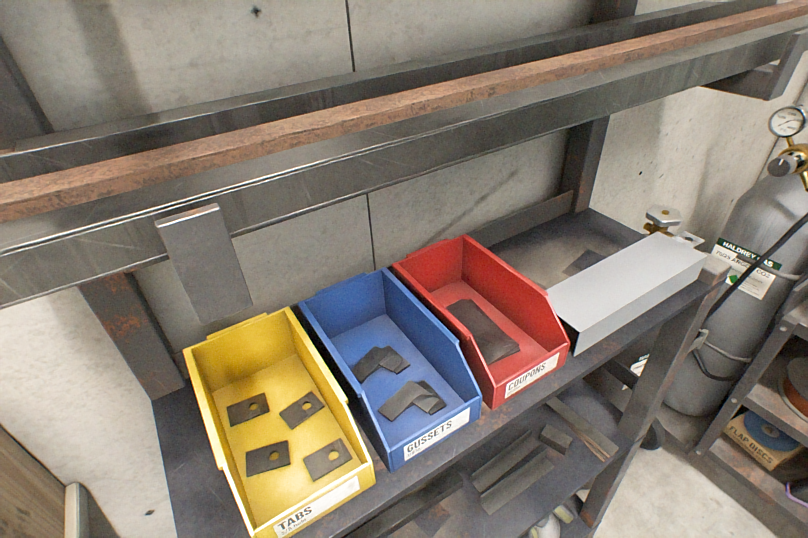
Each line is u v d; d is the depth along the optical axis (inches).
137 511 24.45
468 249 22.56
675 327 25.82
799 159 32.12
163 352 18.00
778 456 43.78
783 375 42.64
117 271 7.78
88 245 7.32
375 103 11.49
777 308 37.30
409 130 9.88
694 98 34.04
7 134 12.08
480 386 17.90
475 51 17.47
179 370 19.07
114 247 7.55
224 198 8.13
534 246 26.60
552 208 28.34
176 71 15.15
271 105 12.25
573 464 31.12
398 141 9.51
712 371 46.63
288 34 16.46
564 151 28.75
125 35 13.95
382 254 24.67
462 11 19.81
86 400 19.47
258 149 9.90
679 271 21.74
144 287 18.33
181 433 17.58
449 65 14.67
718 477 49.30
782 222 36.22
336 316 20.58
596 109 12.45
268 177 8.38
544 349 20.04
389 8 17.99
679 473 49.79
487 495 29.04
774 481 43.82
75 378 18.70
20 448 18.55
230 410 18.01
